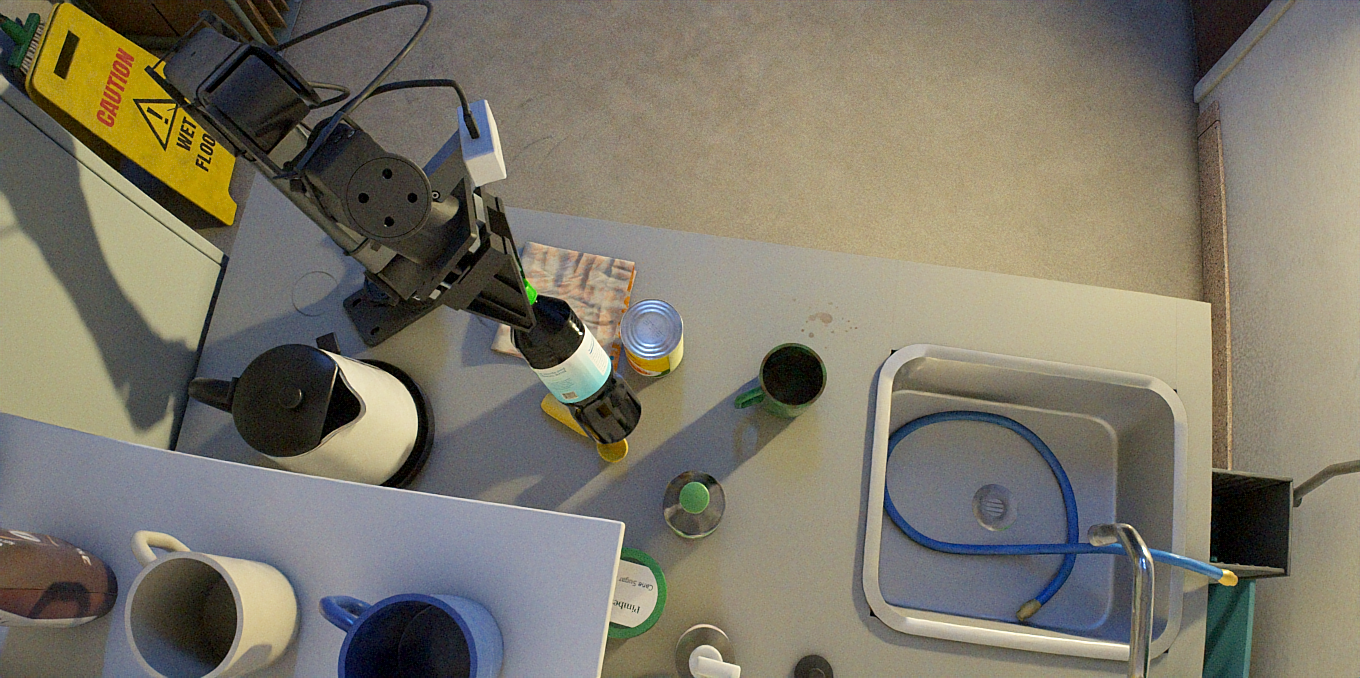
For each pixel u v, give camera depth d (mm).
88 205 882
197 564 536
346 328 1137
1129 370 1119
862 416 1103
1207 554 1053
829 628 1033
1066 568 1164
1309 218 1691
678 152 2201
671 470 1085
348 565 591
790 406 1014
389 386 1018
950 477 1212
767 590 1045
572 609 583
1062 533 1190
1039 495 1205
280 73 639
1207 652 1657
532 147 2205
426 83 625
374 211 585
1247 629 1543
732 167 2189
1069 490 1193
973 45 2284
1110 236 2134
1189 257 2118
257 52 636
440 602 497
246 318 1141
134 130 1849
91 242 896
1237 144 2021
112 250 935
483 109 685
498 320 738
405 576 589
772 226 2144
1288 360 1715
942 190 2169
